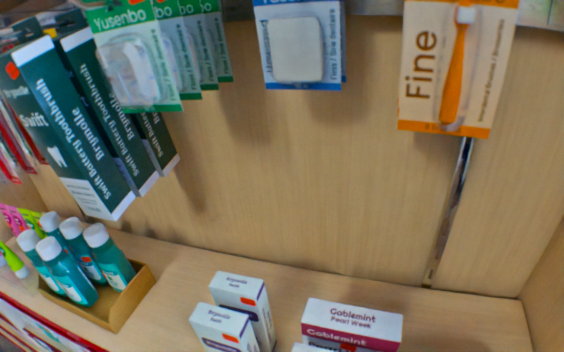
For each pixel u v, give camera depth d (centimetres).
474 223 41.9
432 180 40.3
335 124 40.1
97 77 30.1
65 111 27.1
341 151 42.2
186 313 49.5
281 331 45.7
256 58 37.9
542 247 40.1
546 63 27.2
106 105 32.1
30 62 22.5
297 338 44.6
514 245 41.6
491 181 37.4
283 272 55.4
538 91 29.2
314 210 49.8
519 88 29.8
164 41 23.8
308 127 41.6
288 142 43.9
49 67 24.4
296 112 40.8
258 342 40.6
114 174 34.9
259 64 38.3
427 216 43.8
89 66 28.8
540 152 32.9
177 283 54.9
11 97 24.8
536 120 31.0
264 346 40.9
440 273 49.4
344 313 33.0
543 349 35.2
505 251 42.7
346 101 37.8
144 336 46.0
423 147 38.1
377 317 32.1
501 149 34.6
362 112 38.0
